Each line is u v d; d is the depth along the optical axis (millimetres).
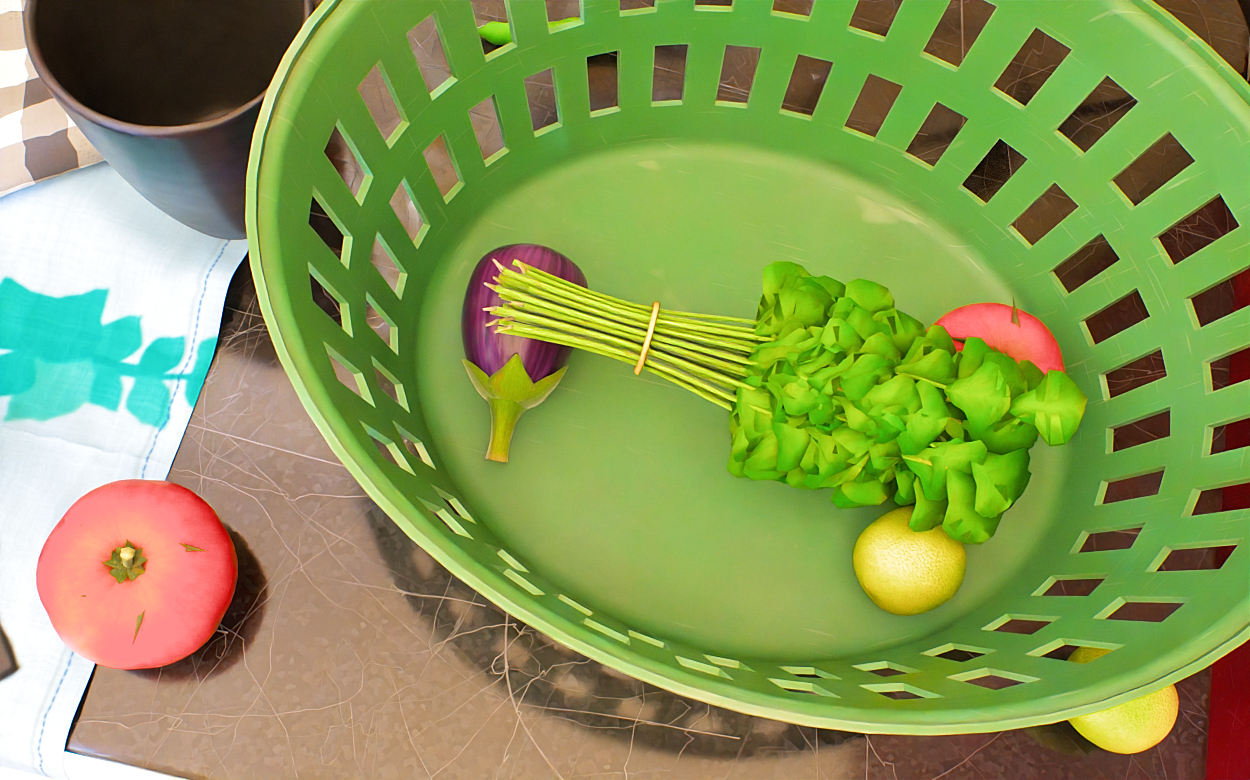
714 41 443
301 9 391
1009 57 420
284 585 420
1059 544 440
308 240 351
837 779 421
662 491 444
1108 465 440
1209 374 407
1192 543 374
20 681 397
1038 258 466
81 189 452
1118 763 434
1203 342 408
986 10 535
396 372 417
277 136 336
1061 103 421
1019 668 353
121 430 429
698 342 406
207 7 424
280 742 403
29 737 394
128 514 373
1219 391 399
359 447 312
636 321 398
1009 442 406
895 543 412
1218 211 516
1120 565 396
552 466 443
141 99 436
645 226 479
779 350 394
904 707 312
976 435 405
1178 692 445
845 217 491
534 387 420
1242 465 377
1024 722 304
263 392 441
